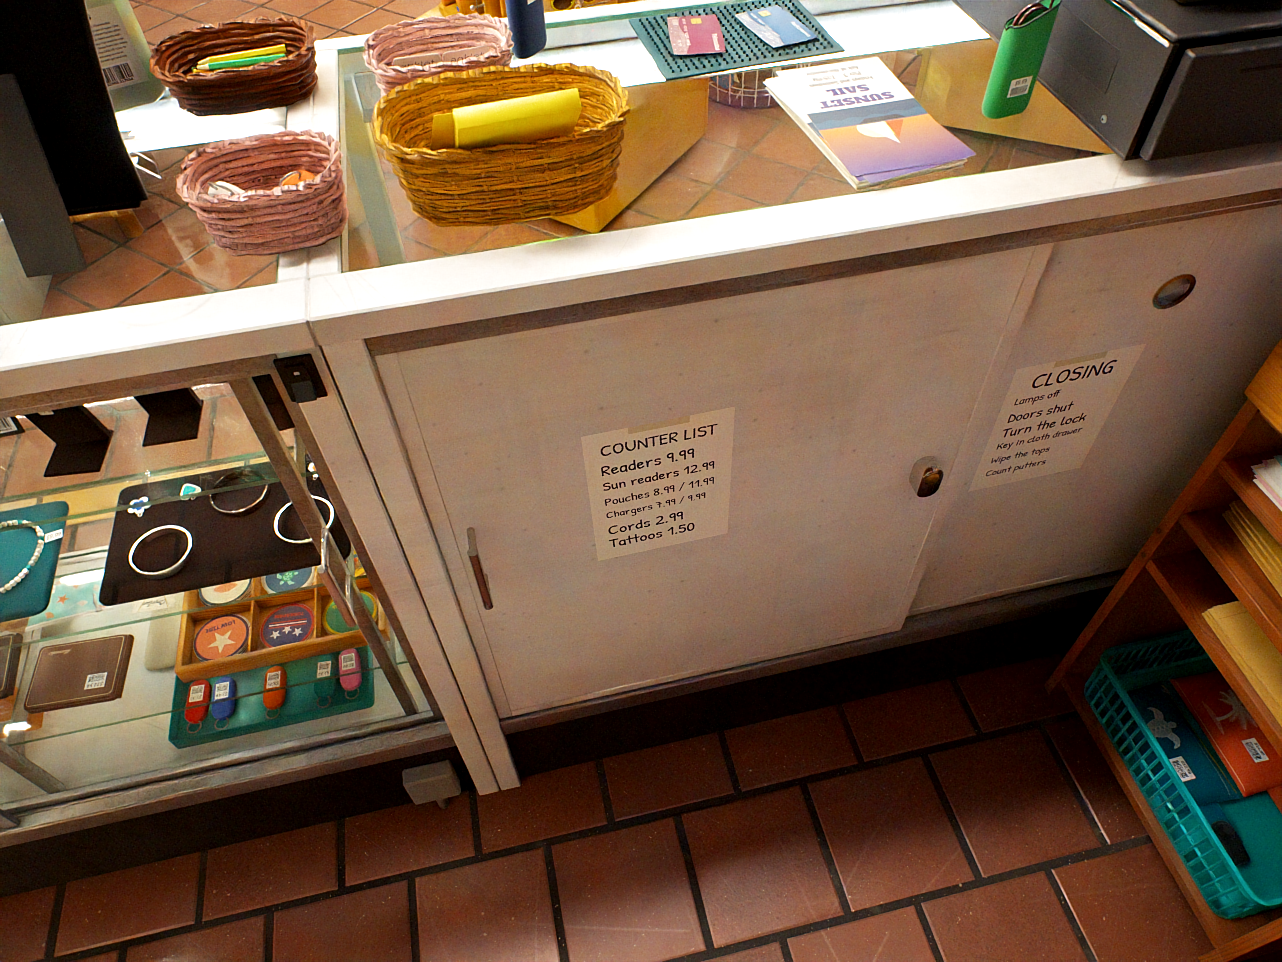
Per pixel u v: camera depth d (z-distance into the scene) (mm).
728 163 2526
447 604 971
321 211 686
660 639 1158
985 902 1273
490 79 741
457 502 861
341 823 1367
